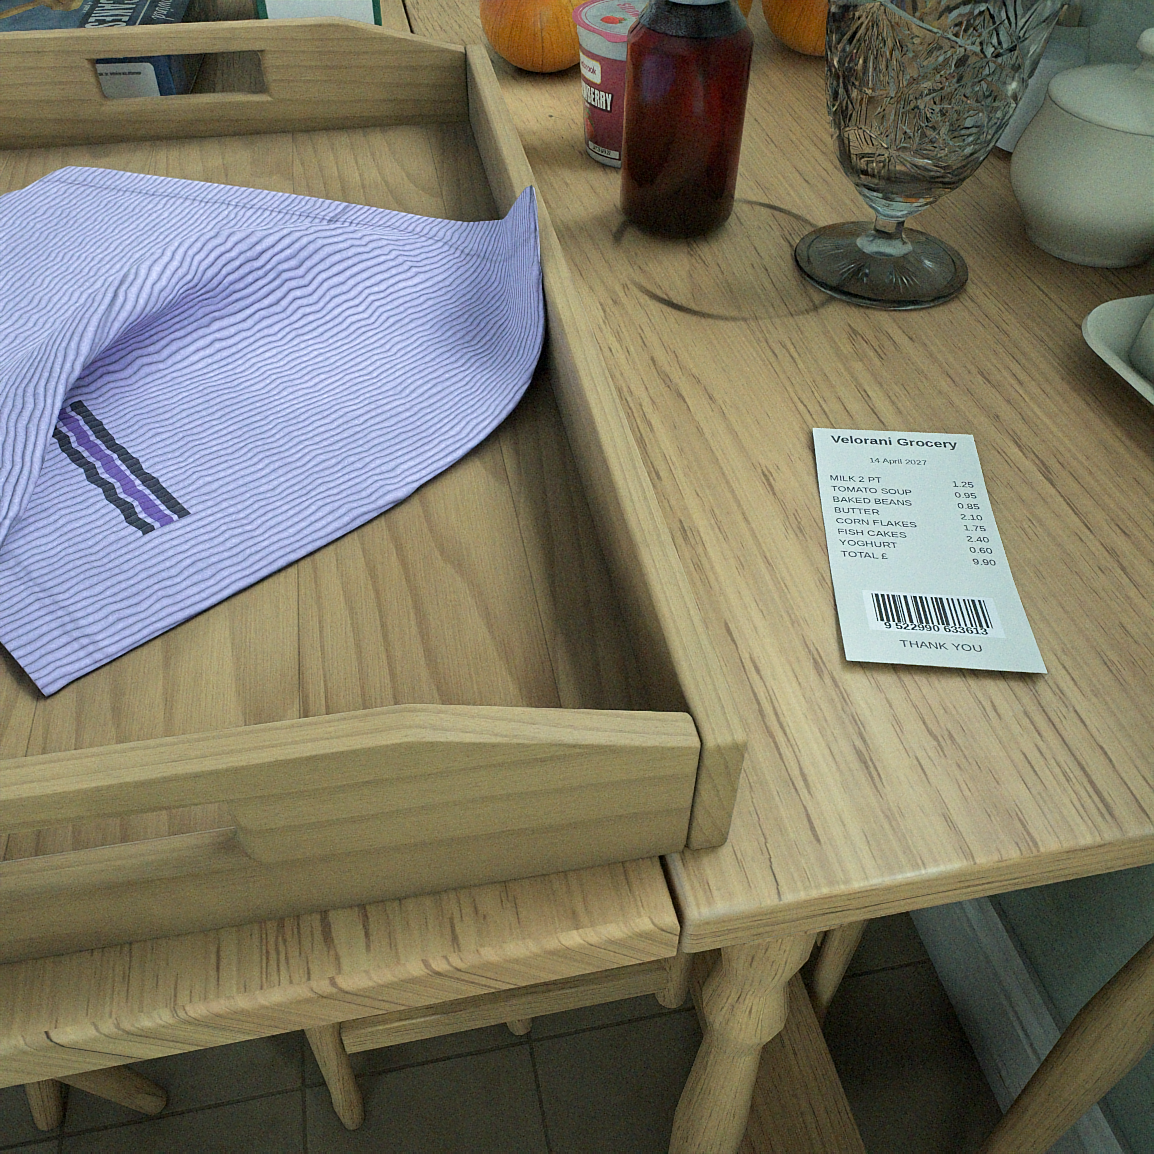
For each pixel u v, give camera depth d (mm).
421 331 424
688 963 818
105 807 216
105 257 463
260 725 223
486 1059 958
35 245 470
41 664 298
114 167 535
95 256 464
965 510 368
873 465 384
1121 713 307
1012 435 401
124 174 522
